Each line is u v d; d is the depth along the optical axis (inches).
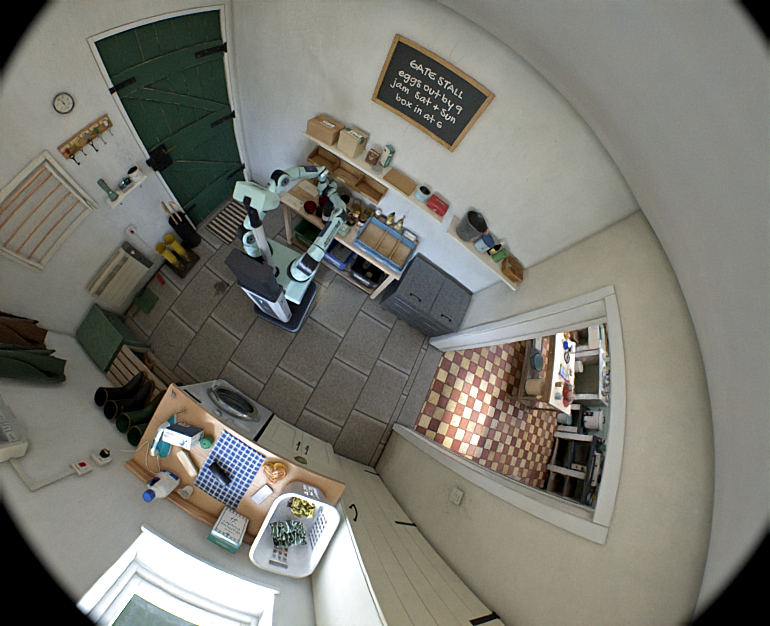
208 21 23.10
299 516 29.90
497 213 55.18
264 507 30.16
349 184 63.08
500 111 34.07
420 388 92.10
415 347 98.35
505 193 49.19
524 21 7.20
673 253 15.19
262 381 68.01
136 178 33.23
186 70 29.25
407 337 98.51
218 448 31.51
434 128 43.44
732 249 2.54
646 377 19.22
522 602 10.46
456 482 39.24
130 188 32.65
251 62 39.60
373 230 73.27
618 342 26.38
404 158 54.32
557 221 47.01
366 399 81.38
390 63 33.68
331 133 48.15
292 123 56.55
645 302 24.39
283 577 19.23
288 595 15.57
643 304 24.66
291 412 68.32
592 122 19.88
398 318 99.65
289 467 36.50
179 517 18.31
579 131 28.54
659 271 23.28
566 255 50.26
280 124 58.19
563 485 94.83
